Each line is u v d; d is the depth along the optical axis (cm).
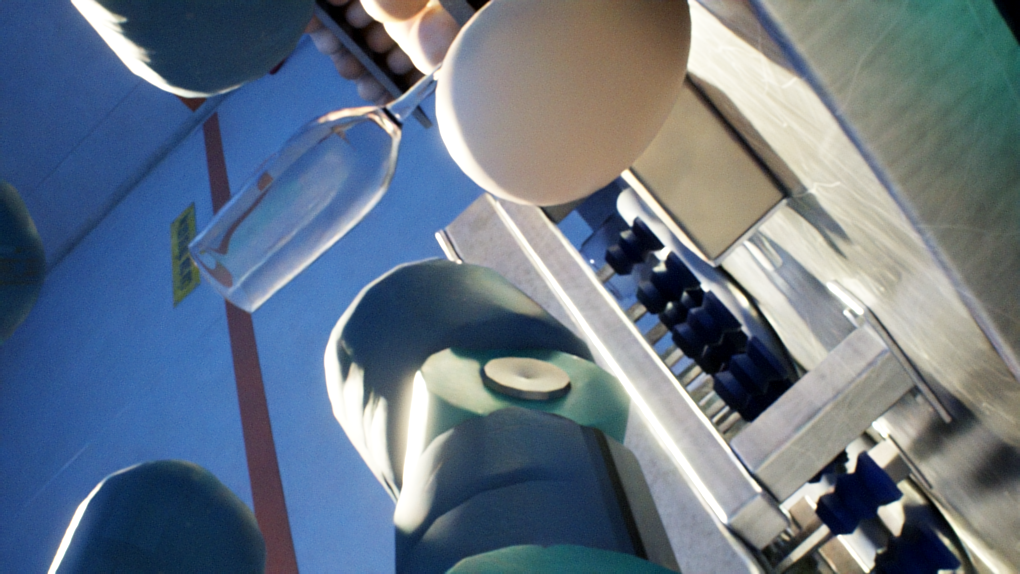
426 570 6.4
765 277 66.9
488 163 24.5
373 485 163.6
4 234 10.4
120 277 307.9
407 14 80.3
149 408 235.6
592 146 24.0
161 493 10.5
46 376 296.1
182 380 233.6
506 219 65.7
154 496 10.5
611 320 52.0
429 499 7.0
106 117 350.3
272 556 168.5
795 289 56.9
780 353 87.7
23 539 235.9
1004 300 25.3
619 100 23.8
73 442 252.3
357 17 191.0
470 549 6.2
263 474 186.1
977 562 85.4
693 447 43.5
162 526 10.3
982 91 23.3
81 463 241.2
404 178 225.9
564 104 23.5
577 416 7.7
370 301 9.5
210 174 313.2
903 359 40.2
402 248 206.5
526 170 24.2
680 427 44.6
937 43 22.7
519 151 24.0
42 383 294.6
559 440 7.2
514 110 23.7
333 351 9.6
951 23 22.6
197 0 8.5
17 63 338.3
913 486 88.1
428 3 81.2
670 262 61.2
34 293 10.8
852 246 32.6
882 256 29.7
